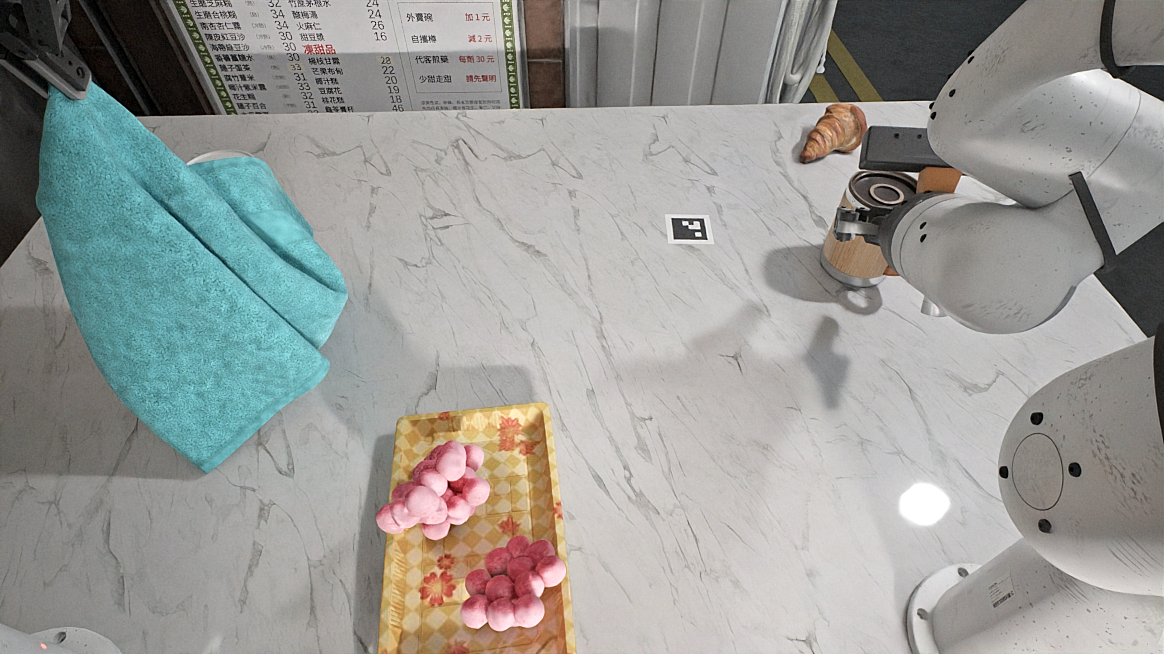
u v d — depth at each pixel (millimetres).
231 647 458
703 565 505
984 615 406
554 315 679
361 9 1180
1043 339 672
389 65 1267
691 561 507
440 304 686
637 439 580
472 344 650
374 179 832
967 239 352
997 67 301
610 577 497
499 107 1354
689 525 527
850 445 581
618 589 491
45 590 481
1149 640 307
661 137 913
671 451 573
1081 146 318
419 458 559
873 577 502
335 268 567
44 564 494
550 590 486
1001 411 610
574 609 481
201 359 509
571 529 522
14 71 359
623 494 544
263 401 548
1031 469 268
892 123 952
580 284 711
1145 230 329
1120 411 226
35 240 739
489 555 485
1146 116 314
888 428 594
